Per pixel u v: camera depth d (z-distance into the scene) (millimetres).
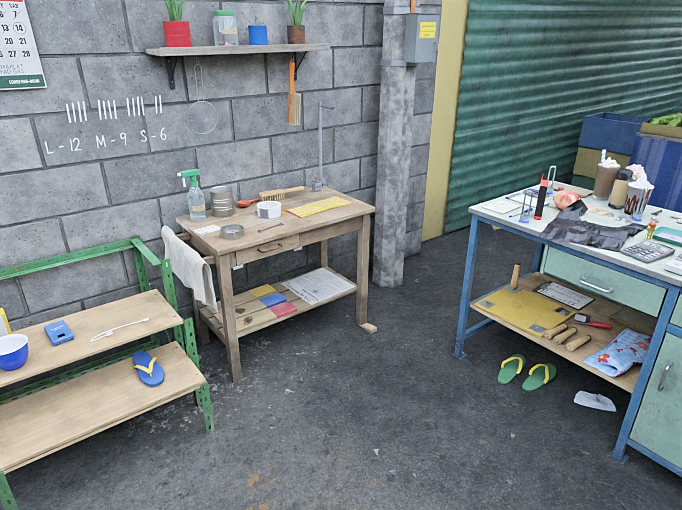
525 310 2239
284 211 2327
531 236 1909
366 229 2435
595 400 2129
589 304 2312
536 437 1976
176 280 2407
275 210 2238
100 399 1789
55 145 1890
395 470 1827
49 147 1881
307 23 2355
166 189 2215
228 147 2327
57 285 2075
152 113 2064
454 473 1817
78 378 1893
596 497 1735
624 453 1905
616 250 1703
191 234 2215
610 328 2111
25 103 1788
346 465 1846
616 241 1731
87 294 2165
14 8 1668
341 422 2041
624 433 1820
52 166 1913
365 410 2104
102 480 1790
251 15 2176
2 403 2111
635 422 1777
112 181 2062
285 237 2153
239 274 2625
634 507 1703
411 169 3167
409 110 2624
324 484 1772
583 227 1862
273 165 2516
